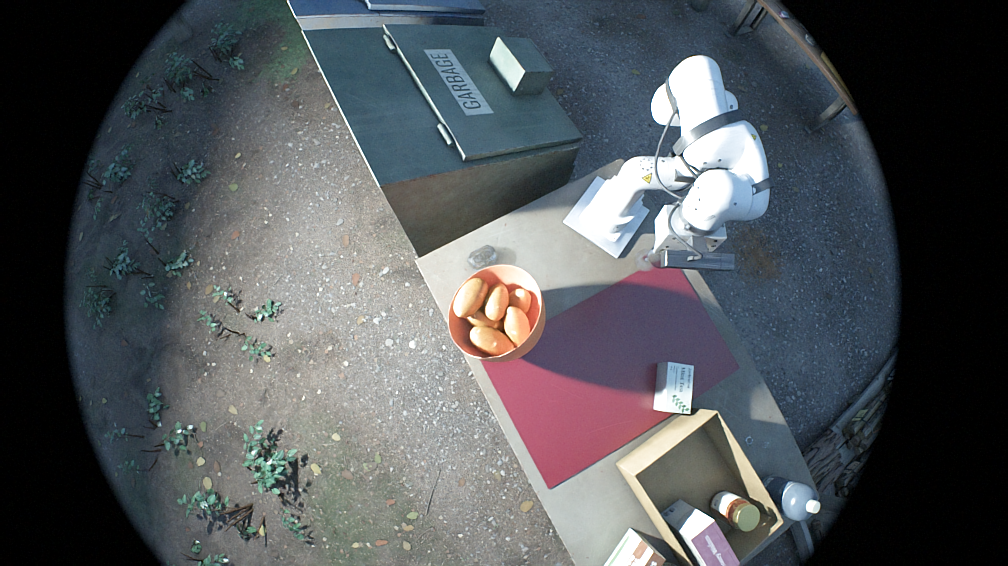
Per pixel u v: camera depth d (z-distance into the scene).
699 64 0.549
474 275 0.962
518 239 1.089
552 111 1.196
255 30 2.493
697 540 0.749
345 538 1.759
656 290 1.050
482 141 1.015
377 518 1.781
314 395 1.919
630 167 0.828
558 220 1.101
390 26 1.085
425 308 2.016
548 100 1.215
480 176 1.065
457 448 1.858
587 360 1.008
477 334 0.913
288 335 1.991
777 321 1.985
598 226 1.059
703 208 0.545
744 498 0.918
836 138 2.269
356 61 1.003
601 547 0.904
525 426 0.972
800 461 0.939
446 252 1.082
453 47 1.150
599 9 2.492
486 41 1.234
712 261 0.605
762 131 2.266
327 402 1.911
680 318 1.031
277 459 1.731
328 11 1.053
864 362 1.918
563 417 0.976
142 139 2.303
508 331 0.923
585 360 1.008
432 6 1.217
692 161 0.570
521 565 1.731
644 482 0.935
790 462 0.940
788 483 0.832
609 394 0.988
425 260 1.077
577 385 0.994
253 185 2.192
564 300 1.048
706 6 2.463
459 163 0.983
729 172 0.527
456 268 1.071
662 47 2.413
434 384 1.927
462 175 1.010
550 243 1.086
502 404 0.988
